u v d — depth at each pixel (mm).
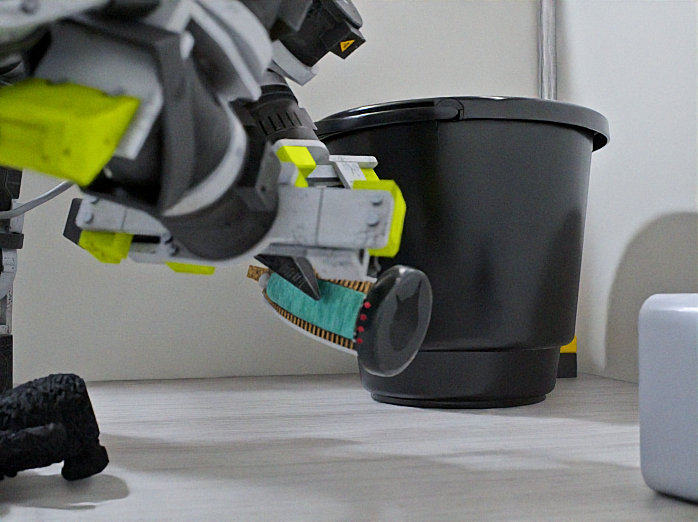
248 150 347
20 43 268
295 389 926
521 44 1167
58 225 1017
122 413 756
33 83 286
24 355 1004
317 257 380
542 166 744
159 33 279
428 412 750
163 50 276
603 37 1034
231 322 1062
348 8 531
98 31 280
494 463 533
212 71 332
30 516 416
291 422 700
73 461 480
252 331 1068
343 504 435
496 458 548
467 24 1149
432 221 737
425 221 739
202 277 1055
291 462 540
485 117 708
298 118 532
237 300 1065
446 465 528
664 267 907
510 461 538
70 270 1019
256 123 523
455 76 1143
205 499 447
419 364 767
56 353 1012
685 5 871
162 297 1043
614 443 598
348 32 517
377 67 1117
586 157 795
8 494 461
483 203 731
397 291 470
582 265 1086
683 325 425
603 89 1034
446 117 710
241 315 1065
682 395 425
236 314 1064
